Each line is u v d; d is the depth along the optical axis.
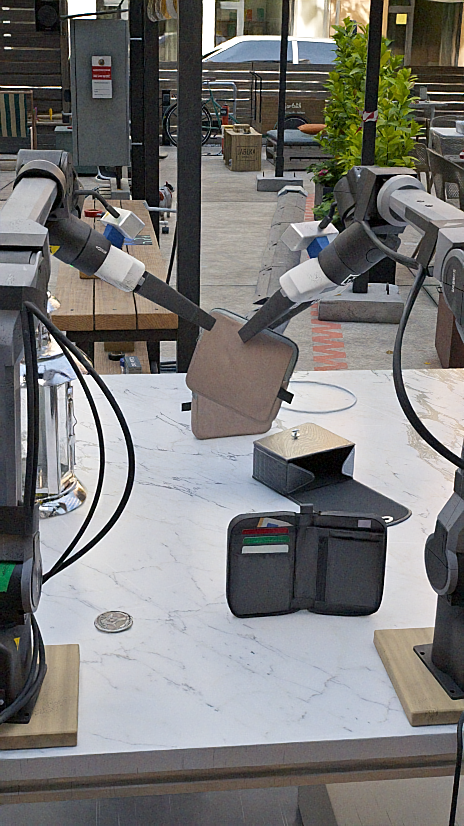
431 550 1.056
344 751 1.011
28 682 1.004
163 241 8.163
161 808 1.877
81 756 0.978
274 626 1.195
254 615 1.213
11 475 0.965
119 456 1.663
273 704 1.056
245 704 1.055
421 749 1.021
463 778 1.663
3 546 0.974
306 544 1.198
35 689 1.004
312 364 5.196
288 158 12.432
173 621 1.201
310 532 1.193
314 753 1.008
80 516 1.455
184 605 1.235
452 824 1.020
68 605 1.230
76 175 1.252
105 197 4.161
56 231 1.250
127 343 3.835
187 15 2.135
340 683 1.093
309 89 15.218
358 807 1.596
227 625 1.195
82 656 1.130
